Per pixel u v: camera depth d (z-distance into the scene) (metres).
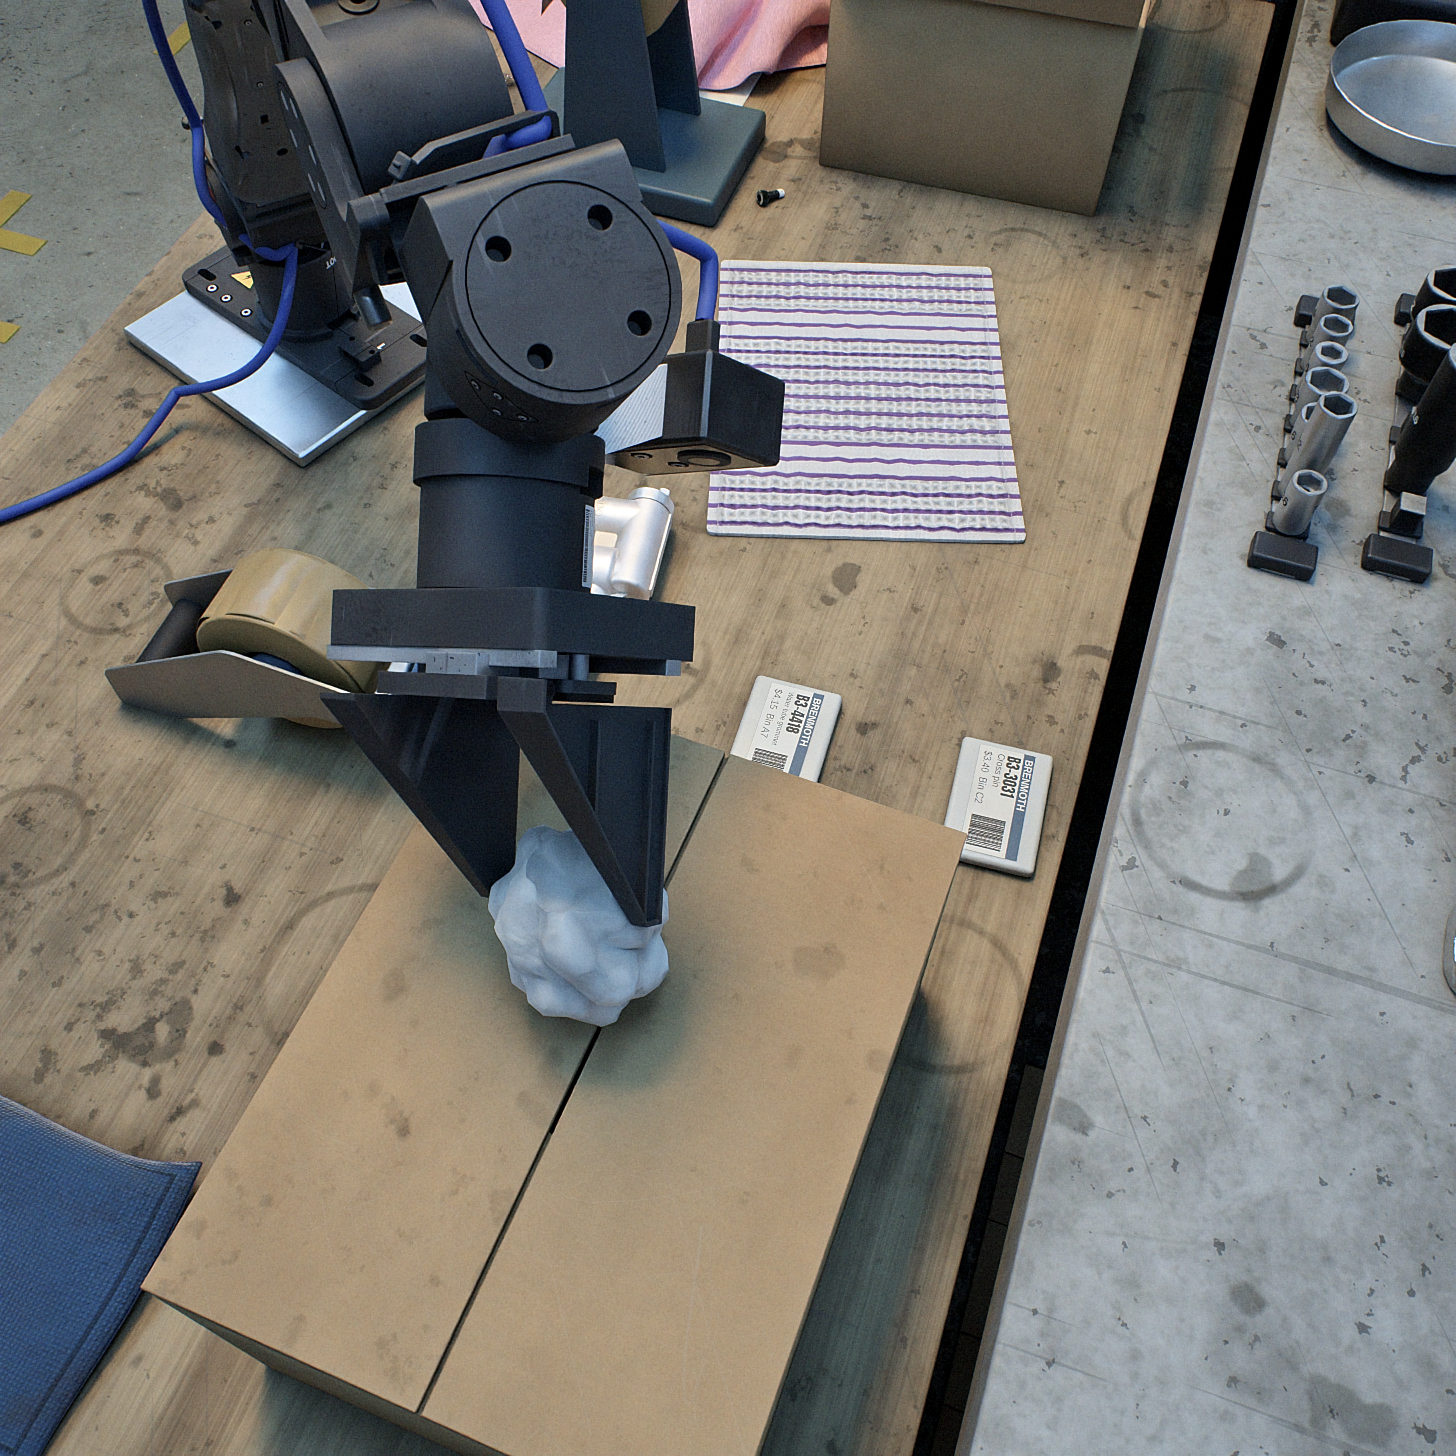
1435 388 0.676
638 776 0.455
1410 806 0.631
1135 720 0.670
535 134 0.417
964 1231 0.623
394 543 0.839
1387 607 0.694
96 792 0.741
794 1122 0.495
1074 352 0.938
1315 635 0.684
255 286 0.887
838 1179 0.484
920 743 0.765
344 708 0.457
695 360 0.482
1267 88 1.676
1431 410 0.682
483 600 0.413
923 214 1.017
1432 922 0.599
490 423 0.401
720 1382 0.448
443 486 0.430
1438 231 0.856
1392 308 0.817
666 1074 0.503
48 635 0.797
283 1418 0.578
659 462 0.521
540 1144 0.489
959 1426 1.173
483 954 0.528
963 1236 0.622
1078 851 1.479
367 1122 0.492
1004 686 0.787
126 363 0.920
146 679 0.740
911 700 0.781
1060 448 0.889
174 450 0.878
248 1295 0.460
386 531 0.844
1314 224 0.858
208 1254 0.467
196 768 0.750
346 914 0.704
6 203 2.265
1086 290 0.973
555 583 0.433
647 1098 0.499
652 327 0.366
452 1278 0.464
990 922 0.706
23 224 2.238
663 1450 0.437
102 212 2.257
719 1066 0.505
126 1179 0.601
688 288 0.969
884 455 0.880
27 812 0.734
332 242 0.445
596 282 0.361
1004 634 0.807
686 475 0.872
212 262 0.945
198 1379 0.586
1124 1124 0.549
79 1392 0.583
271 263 0.871
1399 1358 0.504
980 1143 0.645
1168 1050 0.566
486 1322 0.457
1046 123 0.969
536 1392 0.446
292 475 0.868
